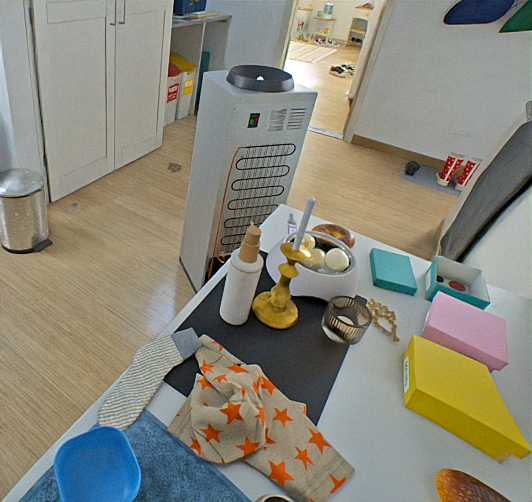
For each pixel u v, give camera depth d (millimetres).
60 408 1315
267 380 641
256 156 1398
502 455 578
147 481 507
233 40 3702
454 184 2829
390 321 760
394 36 2890
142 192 2523
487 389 605
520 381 689
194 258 1743
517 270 1055
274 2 3336
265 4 3389
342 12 7547
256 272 669
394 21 2853
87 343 1542
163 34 2612
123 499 482
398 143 3165
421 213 2479
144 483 505
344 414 601
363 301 805
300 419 583
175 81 3350
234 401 562
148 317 1665
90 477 503
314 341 715
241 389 579
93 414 586
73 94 2175
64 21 1939
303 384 639
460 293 775
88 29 2090
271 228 1015
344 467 538
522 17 2499
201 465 527
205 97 1463
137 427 568
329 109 4140
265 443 543
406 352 686
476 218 1512
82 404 1332
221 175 1403
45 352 1498
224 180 1419
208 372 637
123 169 2777
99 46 2198
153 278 1862
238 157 1379
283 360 678
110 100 2428
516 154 1480
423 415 608
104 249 2023
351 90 4393
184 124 3572
